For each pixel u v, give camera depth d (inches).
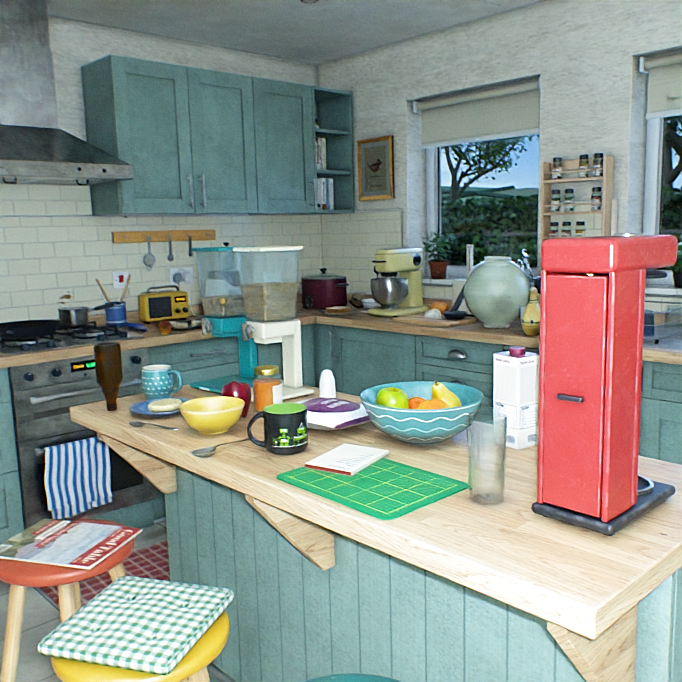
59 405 116.94
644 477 47.37
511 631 49.96
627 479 42.14
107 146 133.64
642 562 38.05
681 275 121.35
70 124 137.22
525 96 140.74
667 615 41.55
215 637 50.55
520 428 57.55
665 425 102.52
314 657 67.23
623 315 39.76
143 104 133.98
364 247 172.92
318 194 169.97
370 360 144.64
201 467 57.99
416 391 66.39
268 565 70.88
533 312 115.91
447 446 59.11
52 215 136.11
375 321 140.56
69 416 118.27
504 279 121.96
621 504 41.90
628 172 124.56
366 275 173.62
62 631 49.87
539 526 42.94
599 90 126.35
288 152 158.59
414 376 136.07
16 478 113.97
